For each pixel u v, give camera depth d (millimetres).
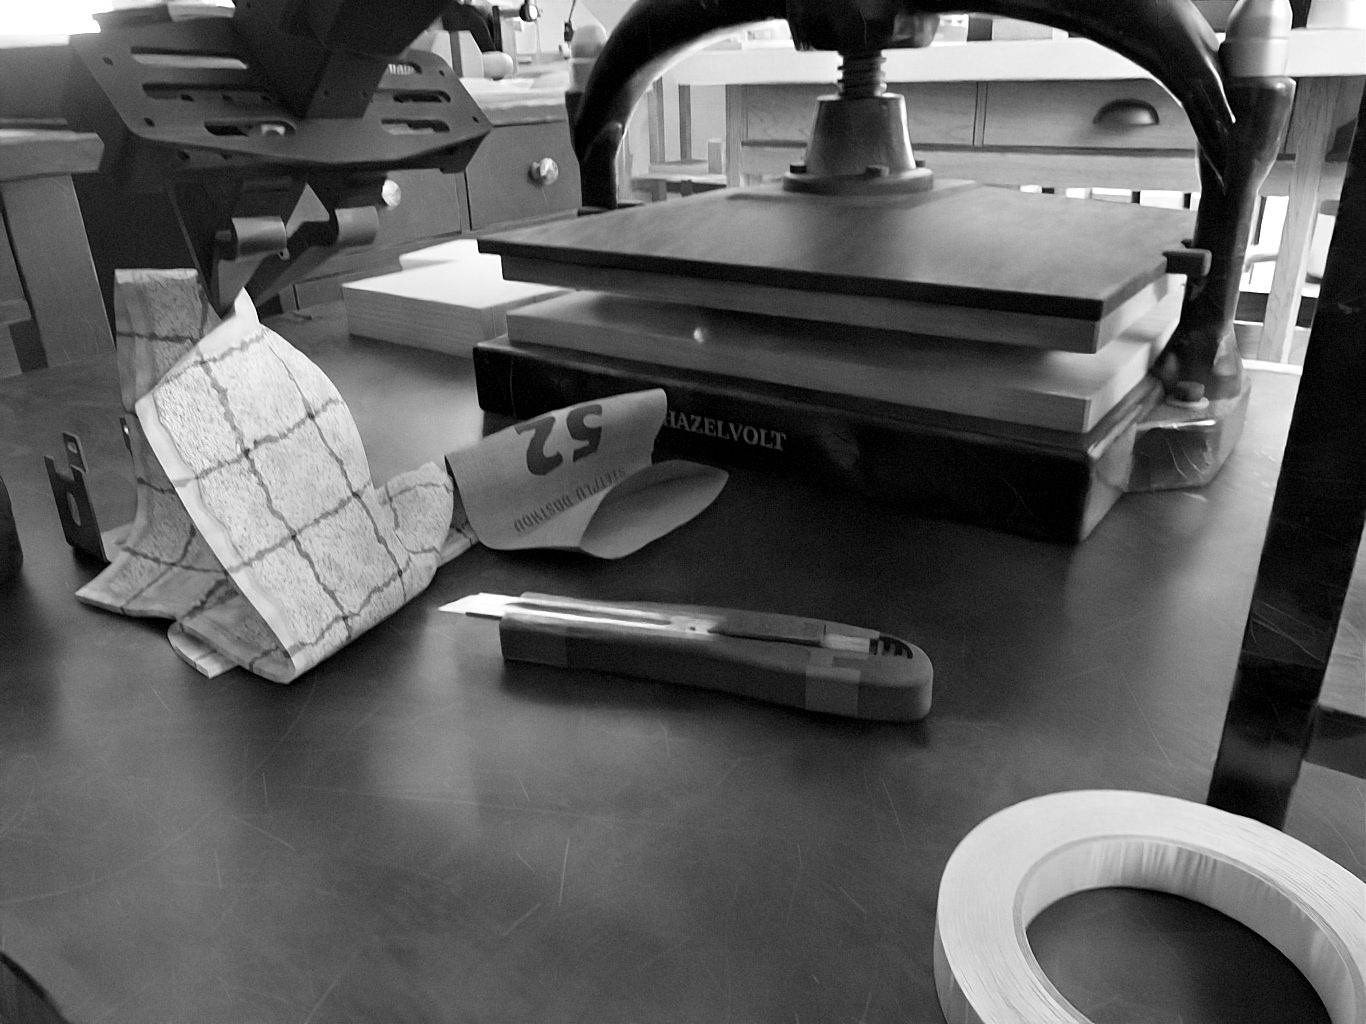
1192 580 480
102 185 1307
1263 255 2392
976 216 613
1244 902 289
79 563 529
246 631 439
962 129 1847
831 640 407
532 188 1447
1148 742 369
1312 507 276
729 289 609
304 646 412
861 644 404
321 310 1069
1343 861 313
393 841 332
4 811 351
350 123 368
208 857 328
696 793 350
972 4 584
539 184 1456
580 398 676
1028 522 523
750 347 618
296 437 436
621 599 478
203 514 404
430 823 340
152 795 357
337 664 432
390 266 1279
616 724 388
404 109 391
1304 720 297
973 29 2074
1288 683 296
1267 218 3662
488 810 345
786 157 2069
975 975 256
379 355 895
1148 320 652
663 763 365
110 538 552
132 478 638
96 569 522
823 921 297
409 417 735
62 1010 276
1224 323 581
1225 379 584
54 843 336
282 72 351
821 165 661
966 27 2288
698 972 281
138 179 322
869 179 642
